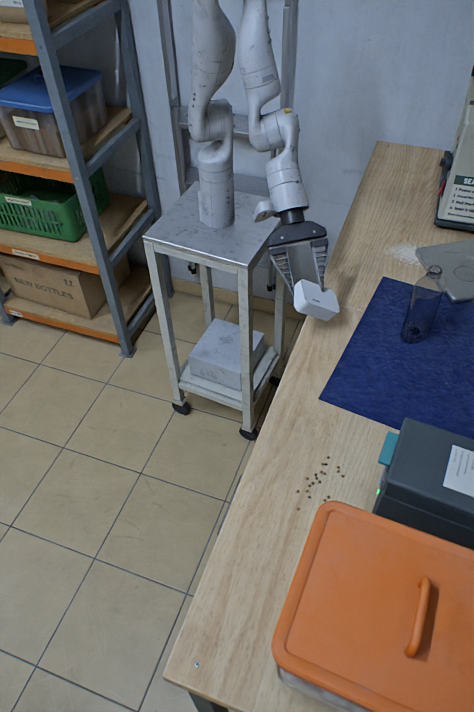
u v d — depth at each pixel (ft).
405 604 2.108
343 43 5.164
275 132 3.484
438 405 3.314
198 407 7.006
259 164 6.421
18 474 6.406
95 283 7.422
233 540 2.788
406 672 1.952
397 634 2.037
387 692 1.912
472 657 1.980
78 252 6.594
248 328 5.132
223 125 4.214
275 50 5.426
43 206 6.414
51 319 7.665
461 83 5.060
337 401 3.351
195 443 6.639
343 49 5.202
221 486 6.240
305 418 3.289
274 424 3.264
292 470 3.052
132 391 7.208
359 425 3.246
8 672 5.013
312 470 3.049
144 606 5.376
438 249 4.280
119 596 5.446
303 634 2.044
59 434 6.774
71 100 5.414
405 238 4.477
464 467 2.545
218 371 6.162
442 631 2.040
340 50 5.217
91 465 6.465
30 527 5.959
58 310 7.729
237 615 2.544
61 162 5.588
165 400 7.094
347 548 2.261
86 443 6.675
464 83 5.051
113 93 6.416
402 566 2.206
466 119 3.923
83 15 5.044
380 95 5.387
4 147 5.835
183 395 6.709
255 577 2.660
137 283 8.087
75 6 5.052
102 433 6.769
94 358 7.621
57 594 5.473
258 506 2.911
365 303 3.961
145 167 6.842
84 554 5.742
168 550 5.751
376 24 4.954
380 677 1.944
